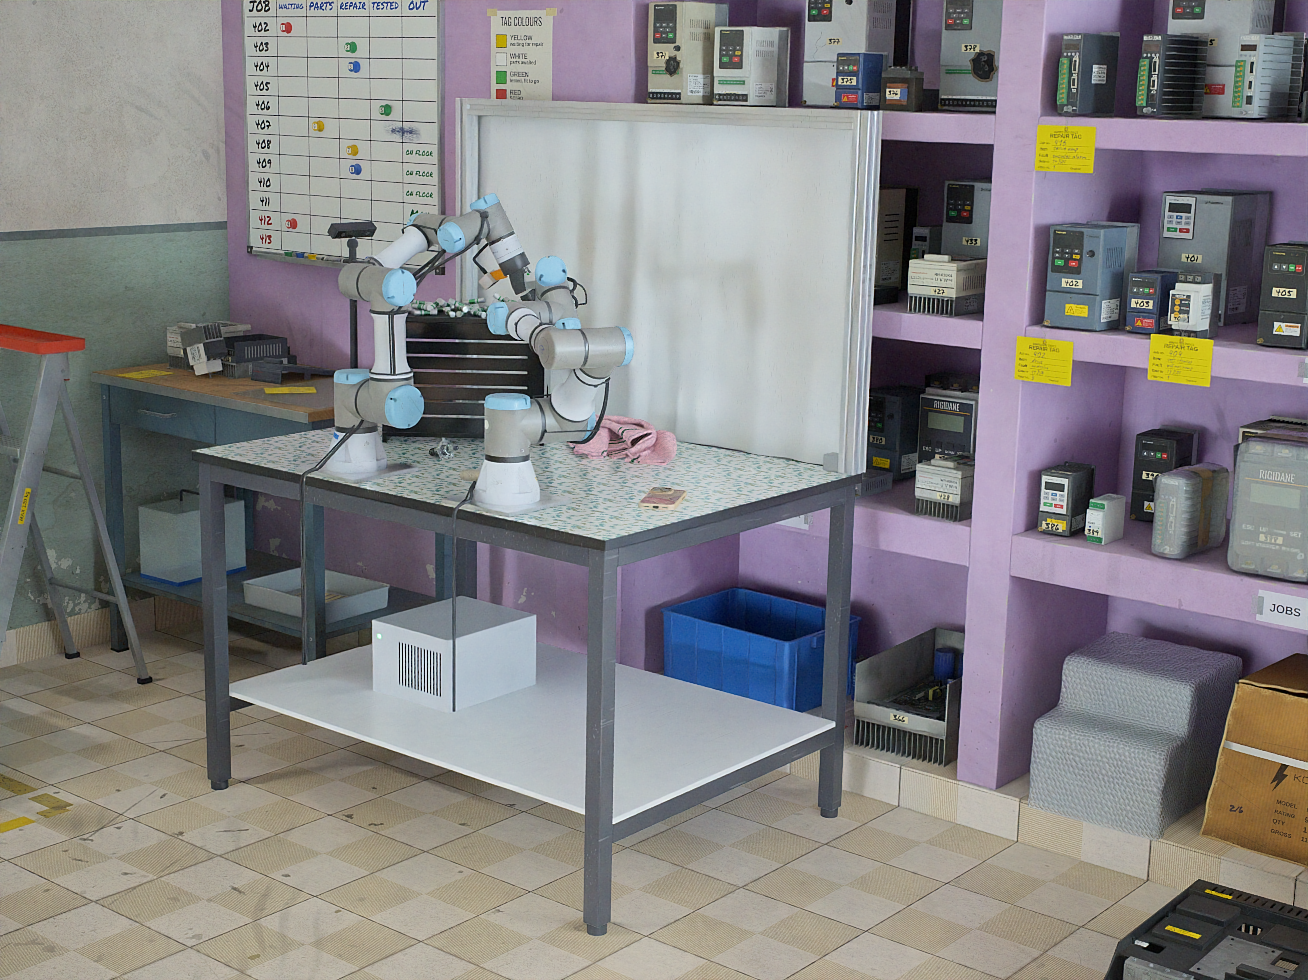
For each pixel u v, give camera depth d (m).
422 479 3.956
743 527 3.821
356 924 3.683
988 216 4.303
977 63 4.257
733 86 4.431
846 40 4.469
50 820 4.162
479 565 5.118
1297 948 3.385
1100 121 3.792
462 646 4.209
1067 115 3.971
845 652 4.201
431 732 4.084
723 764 3.931
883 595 4.900
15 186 5.028
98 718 4.821
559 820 4.221
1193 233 4.006
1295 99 3.744
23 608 5.241
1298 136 3.547
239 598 5.144
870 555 4.907
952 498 4.171
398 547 5.315
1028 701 4.245
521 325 3.637
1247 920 3.512
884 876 3.962
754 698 4.666
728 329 4.315
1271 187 4.099
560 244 4.590
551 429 3.721
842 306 4.114
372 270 3.848
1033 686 4.253
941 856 4.072
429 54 4.928
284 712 4.215
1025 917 3.782
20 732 4.708
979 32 4.243
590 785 3.598
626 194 4.441
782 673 4.593
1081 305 3.881
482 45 4.824
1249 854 3.868
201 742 4.664
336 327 5.341
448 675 4.188
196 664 5.277
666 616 4.819
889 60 4.520
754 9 4.866
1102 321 3.887
